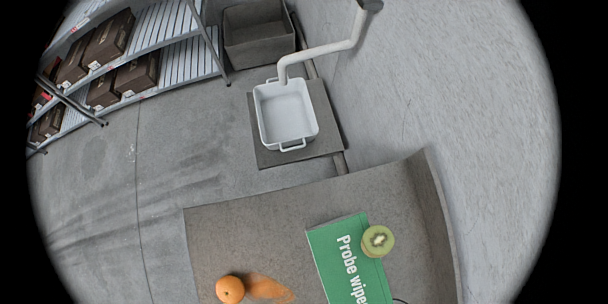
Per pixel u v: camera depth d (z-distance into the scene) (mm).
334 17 863
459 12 259
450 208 410
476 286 300
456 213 389
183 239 1222
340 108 1142
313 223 432
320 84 1190
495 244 264
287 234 425
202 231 427
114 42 885
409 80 486
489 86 251
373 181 457
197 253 411
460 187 371
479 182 313
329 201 446
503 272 228
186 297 1093
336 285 312
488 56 234
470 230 341
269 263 406
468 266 339
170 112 1523
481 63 254
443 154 417
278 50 1453
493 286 247
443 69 355
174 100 1558
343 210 439
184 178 1354
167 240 1216
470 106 308
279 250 415
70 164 1395
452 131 374
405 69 490
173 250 1196
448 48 322
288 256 410
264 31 1676
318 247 334
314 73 1449
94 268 1099
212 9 1398
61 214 1228
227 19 1553
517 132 210
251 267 403
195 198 1310
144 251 1184
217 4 1459
